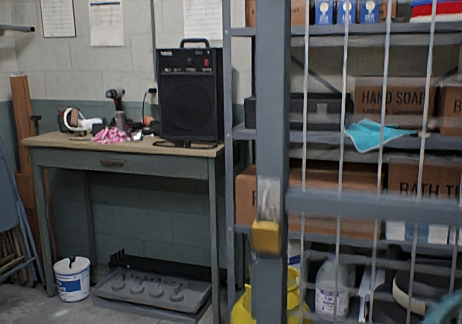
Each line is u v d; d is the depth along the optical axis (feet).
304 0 1.933
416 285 4.970
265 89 2.007
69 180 9.490
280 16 1.916
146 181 8.735
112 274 8.560
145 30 8.174
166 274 8.656
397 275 5.284
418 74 6.902
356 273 7.936
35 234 9.343
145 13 8.100
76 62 8.787
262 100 2.023
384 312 5.149
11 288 8.738
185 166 6.867
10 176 8.149
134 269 8.874
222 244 8.663
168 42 8.085
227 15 6.140
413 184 6.425
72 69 8.852
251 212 6.743
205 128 7.090
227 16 6.143
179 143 6.917
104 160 7.179
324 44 7.241
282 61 1.956
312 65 7.374
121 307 7.875
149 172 7.094
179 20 7.926
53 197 9.731
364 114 6.699
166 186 8.617
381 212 1.986
